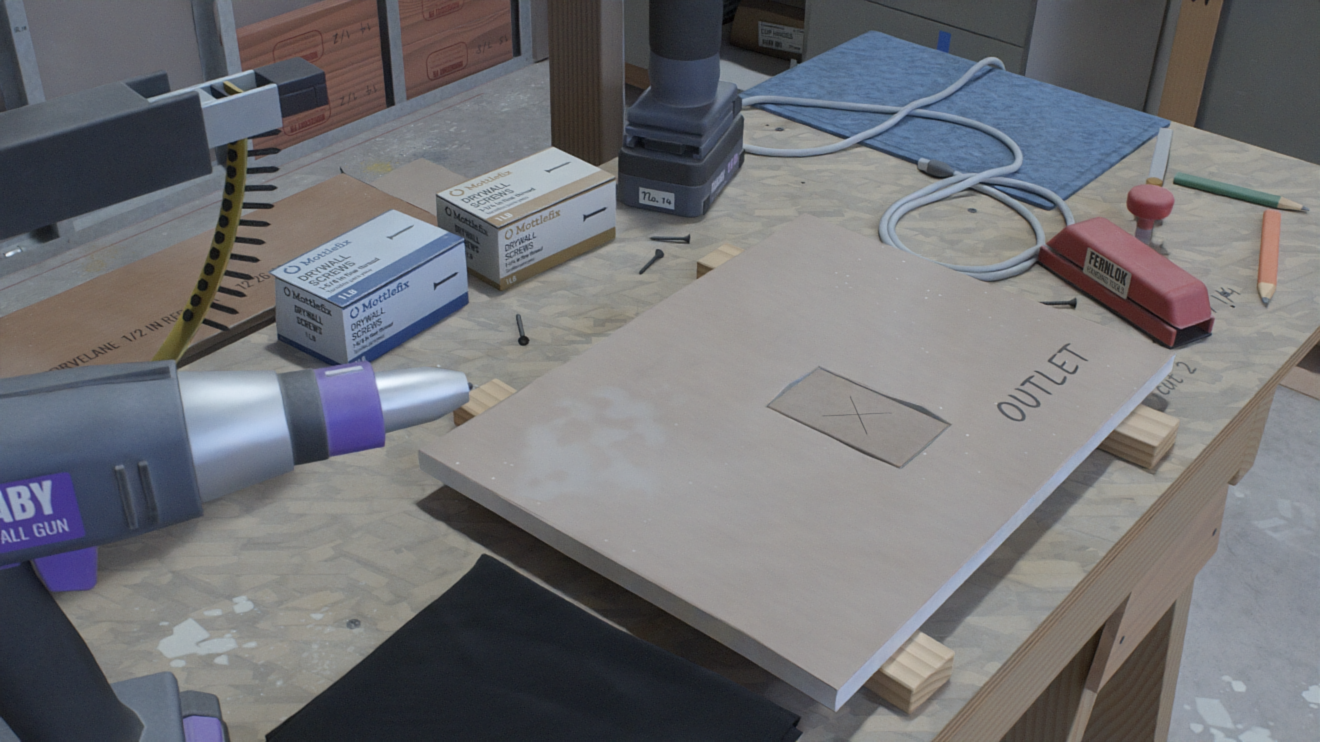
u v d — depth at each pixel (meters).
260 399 0.565
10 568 0.567
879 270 1.075
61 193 0.756
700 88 1.187
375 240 1.058
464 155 3.163
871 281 1.062
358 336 1.009
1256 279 1.144
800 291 1.049
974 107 1.392
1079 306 1.106
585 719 0.740
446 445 0.892
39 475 0.530
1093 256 1.102
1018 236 1.194
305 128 3.158
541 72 3.540
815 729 0.758
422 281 1.043
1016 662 0.817
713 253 1.124
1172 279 1.064
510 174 1.148
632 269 1.139
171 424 0.545
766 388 0.948
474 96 3.417
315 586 0.839
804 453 0.892
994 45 2.657
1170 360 0.989
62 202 0.758
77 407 0.538
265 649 0.797
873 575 0.803
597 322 1.076
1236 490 2.258
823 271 1.072
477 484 0.864
